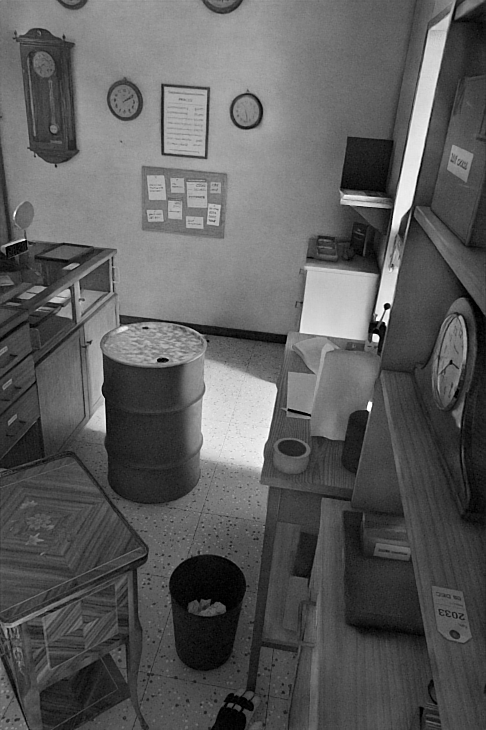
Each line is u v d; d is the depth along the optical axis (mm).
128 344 2432
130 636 1431
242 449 2997
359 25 3327
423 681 904
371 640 966
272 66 3492
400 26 3298
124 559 1328
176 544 2336
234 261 4091
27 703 1291
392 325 1071
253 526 2467
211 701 1745
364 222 3830
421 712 799
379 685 892
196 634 1729
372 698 872
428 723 749
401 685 895
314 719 908
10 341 2070
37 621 1210
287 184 3794
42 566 1291
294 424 1590
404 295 1041
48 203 4106
